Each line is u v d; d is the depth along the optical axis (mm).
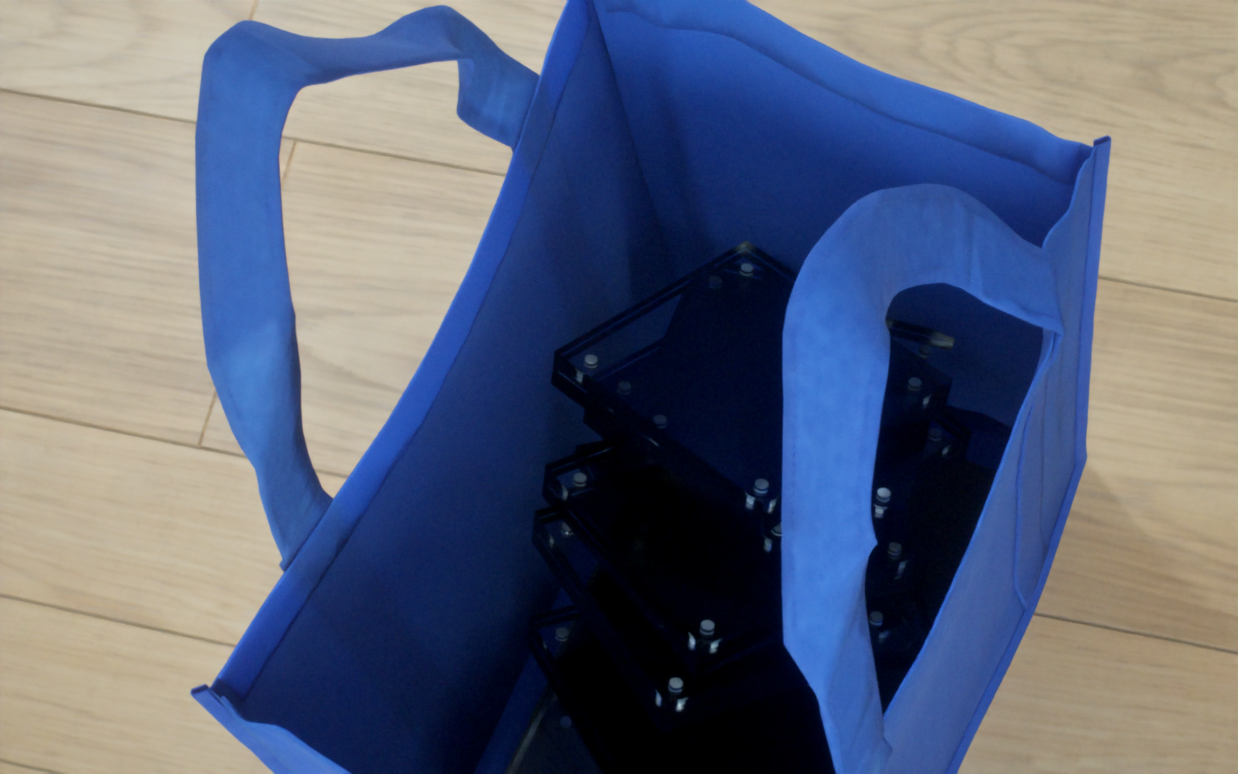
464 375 1036
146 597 1365
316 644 1016
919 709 1072
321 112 1459
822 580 792
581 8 1040
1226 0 1418
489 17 1468
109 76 1484
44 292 1438
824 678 809
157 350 1417
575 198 1120
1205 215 1373
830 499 779
